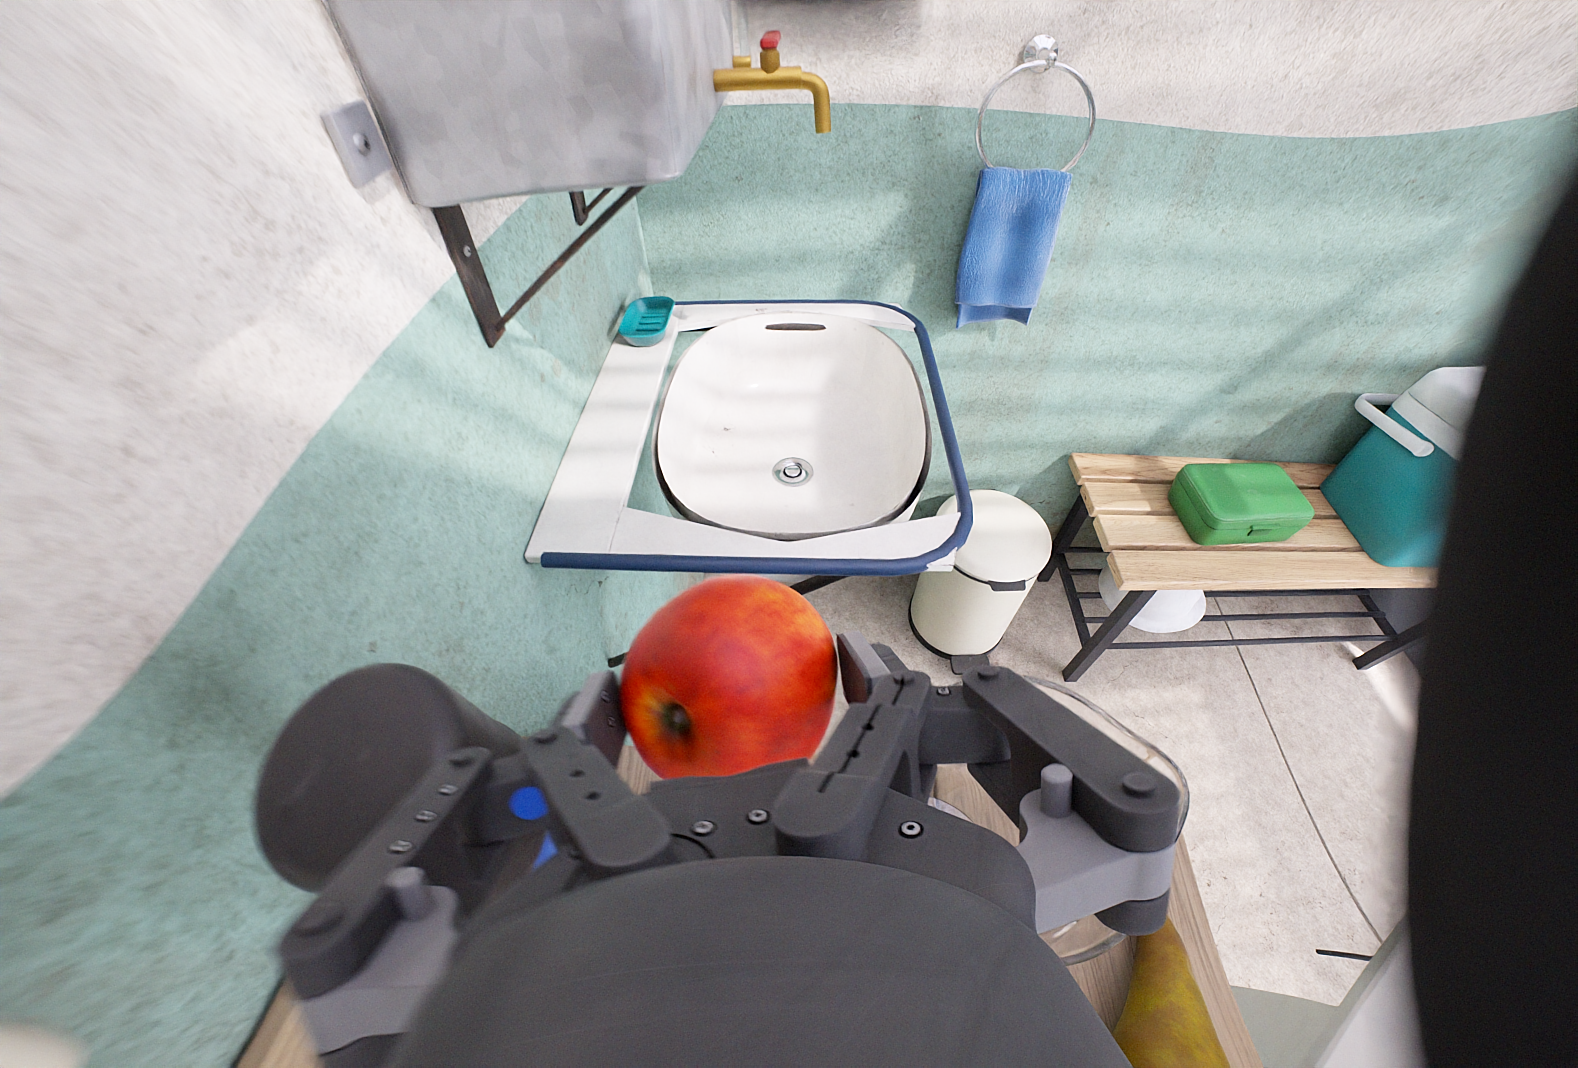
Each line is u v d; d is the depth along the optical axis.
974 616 1.190
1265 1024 0.501
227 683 0.215
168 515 0.191
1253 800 1.076
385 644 0.328
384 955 0.069
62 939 0.166
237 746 0.218
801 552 0.509
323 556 0.278
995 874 0.067
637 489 0.899
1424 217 0.737
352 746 0.139
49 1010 0.166
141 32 0.181
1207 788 1.105
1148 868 0.071
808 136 0.744
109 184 0.171
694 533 0.527
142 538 0.182
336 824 0.125
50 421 0.157
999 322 0.959
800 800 0.078
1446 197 0.717
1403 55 0.606
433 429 0.378
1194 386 1.023
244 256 0.217
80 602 0.164
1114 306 0.912
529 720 0.528
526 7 0.237
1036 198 0.735
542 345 0.546
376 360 0.315
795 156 0.767
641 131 0.286
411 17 0.238
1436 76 0.621
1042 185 0.720
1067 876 0.071
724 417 0.808
